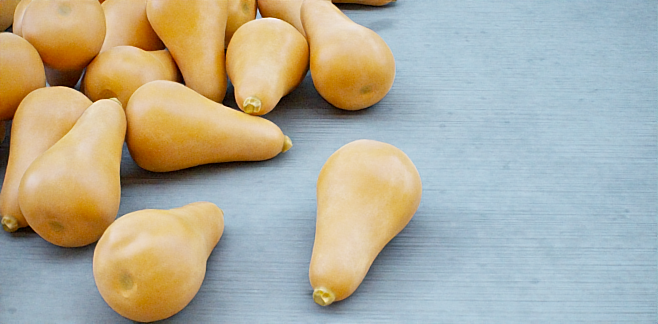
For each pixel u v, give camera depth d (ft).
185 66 2.776
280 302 2.142
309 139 2.673
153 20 2.808
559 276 2.185
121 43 2.854
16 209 2.320
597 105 2.785
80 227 2.216
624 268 2.199
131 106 2.456
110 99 2.474
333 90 2.691
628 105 2.781
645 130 2.671
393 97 2.845
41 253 2.296
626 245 2.266
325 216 2.175
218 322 2.094
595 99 2.812
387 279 2.196
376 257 2.259
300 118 2.763
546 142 2.633
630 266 2.204
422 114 2.765
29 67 2.517
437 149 2.618
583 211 2.379
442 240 2.304
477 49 3.076
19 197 2.225
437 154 2.599
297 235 2.333
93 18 2.616
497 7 3.322
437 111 2.776
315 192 2.473
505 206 2.405
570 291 2.143
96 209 2.204
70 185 2.177
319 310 2.118
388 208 2.178
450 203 2.421
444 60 3.021
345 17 2.804
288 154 2.616
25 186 2.201
